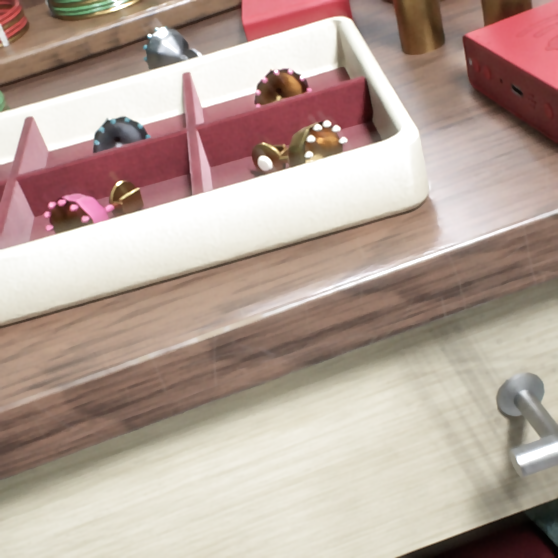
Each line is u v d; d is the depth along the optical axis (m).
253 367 0.292
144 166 0.361
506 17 0.383
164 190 0.357
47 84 0.516
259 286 0.297
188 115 0.367
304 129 0.320
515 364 0.336
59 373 0.285
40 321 0.313
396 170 0.301
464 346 0.327
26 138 0.390
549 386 0.345
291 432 0.327
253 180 0.300
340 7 0.451
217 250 0.308
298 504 0.344
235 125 0.356
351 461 0.340
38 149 0.402
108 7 0.540
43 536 0.323
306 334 0.291
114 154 0.357
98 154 0.357
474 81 0.375
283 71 0.379
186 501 0.331
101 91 0.410
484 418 0.345
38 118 0.412
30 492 0.313
